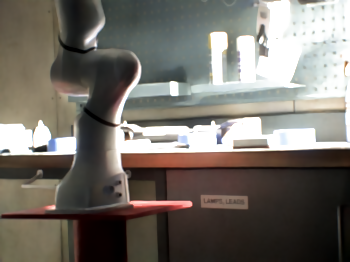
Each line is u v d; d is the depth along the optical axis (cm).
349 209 212.6
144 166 253.4
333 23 287.6
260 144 234.9
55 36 382.0
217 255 239.8
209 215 241.3
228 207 236.9
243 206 233.5
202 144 258.8
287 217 224.5
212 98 321.7
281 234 225.8
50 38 384.2
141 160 254.1
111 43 355.3
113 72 206.6
